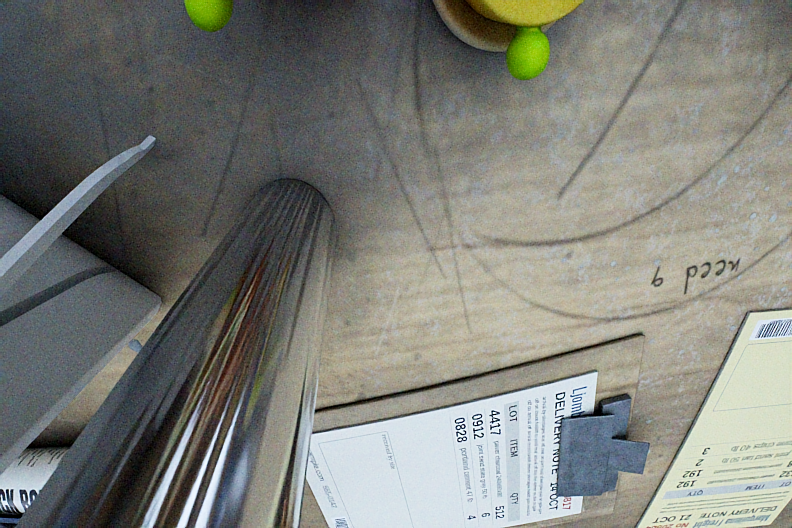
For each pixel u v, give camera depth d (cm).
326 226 15.6
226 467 5.3
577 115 15.0
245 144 17.0
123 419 5.5
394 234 18.2
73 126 17.2
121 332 16.3
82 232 19.8
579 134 15.3
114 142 17.4
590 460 22.5
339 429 23.6
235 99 16.1
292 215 13.6
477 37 13.3
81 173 18.3
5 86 16.6
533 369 20.5
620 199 16.3
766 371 19.4
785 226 15.9
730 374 19.7
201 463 5.2
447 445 23.4
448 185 16.9
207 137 17.0
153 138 17.0
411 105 15.6
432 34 14.3
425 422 22.7
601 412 21.0
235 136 16.9
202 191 18.1
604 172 15.9
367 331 20.8
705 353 19.5
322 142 16.6
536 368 20.5
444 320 20.1
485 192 16.9
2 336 11.0
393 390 22.6
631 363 19.8
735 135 14.5
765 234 16.2
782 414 20.8
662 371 20.3
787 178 14.9
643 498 25.6
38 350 11.9
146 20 15.0
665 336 19.3
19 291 12.7
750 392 20.2
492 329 20.0
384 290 19.6
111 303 16.7
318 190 17.6
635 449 21.0
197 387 6.2
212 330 7.5
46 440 29.0
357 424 23.5
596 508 25.8
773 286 17.3
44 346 12.2
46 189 18.8
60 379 12.1
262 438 6.2
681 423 22.0
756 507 25.0
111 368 24.2
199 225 19.0
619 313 18.9
